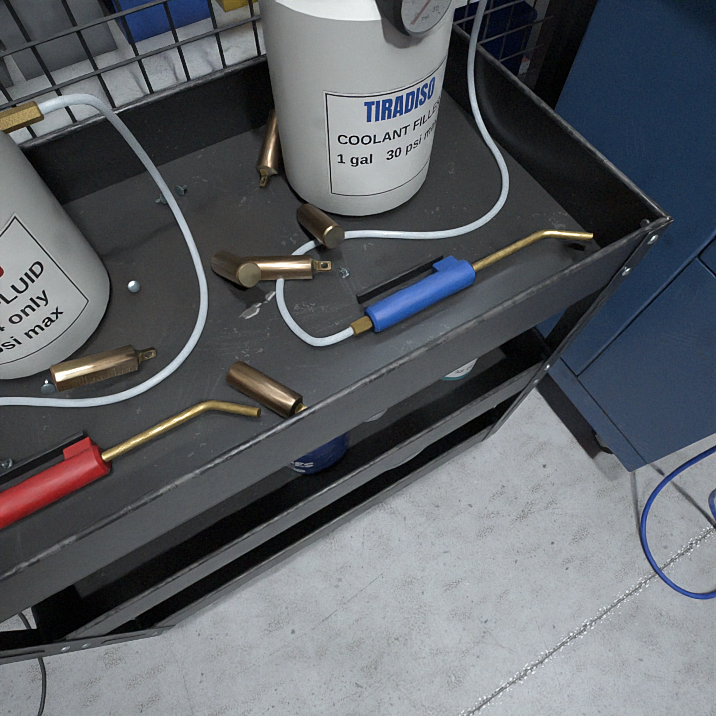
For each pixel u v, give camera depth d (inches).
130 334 19.53
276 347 19.29
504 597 41.70
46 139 19.56
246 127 24.20
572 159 20.50
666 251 28.28
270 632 40.56
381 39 14.68
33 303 15.93
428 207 22.32
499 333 18.08
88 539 13.38
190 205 22.37
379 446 29.32
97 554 14.73
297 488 28.27
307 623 40.86
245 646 40.11
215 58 28.30
